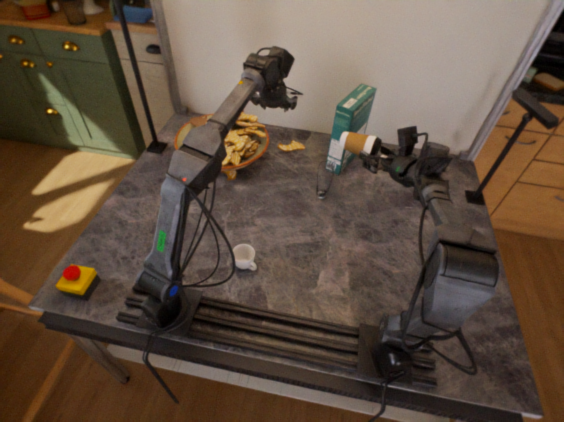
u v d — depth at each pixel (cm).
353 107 108.0
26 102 207.7
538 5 98.0
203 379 142.2
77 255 97.0
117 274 93.7
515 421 75.0
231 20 117.8
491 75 114.8
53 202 202.5
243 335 84.5
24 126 224.3
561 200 173.0
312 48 119.7
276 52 80.6
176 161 68.0
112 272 94.0
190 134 70.0
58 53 179.1
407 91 124.5
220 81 135.7
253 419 133.5
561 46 145.6
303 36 117.3
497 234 206.4
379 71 121.2
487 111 124.2
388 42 113.5
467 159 137.2
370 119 135.7
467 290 46.4
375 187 123.6
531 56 105.7
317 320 86.1
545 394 145.6
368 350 81.0
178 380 141.3
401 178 81.0
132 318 83.9
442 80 119.2
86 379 139.2
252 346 80.8
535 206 182.1
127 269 94.9
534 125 149.4
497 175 172.0
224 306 87.1
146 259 73.3
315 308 90.5
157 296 73.7
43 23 167.7
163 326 81.1
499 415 75.7
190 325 85.4
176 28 123.3
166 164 125.3
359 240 106.8
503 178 172.7
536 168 165.0
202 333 82.5
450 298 47.8
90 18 174.8
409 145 79.8
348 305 91.6
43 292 88.7
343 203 117.2
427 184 68.3
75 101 201.7
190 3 116.0
